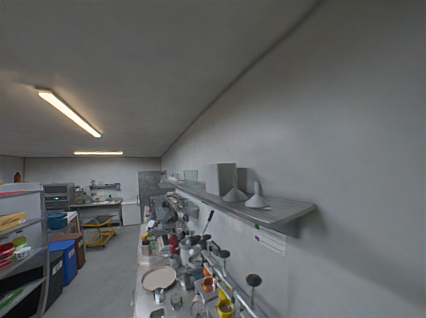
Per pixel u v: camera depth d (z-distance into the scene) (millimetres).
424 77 224
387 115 260
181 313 652
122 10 365
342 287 328
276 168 589
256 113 686
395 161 251
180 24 431
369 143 295
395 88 248
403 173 242
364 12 286
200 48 560
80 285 1524
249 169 751
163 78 767
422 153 223
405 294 248
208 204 1255
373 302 282
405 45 241
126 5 353
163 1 350
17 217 1041
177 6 366
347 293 318
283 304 500
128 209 3939
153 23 416
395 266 252
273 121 593
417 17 237
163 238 1572
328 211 392
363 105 299
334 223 371
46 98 713
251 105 715
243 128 786
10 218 992
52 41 440
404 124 239
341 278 331
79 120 1124
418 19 236
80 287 1495
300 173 488
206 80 817
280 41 505
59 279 1387
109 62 579
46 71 568
